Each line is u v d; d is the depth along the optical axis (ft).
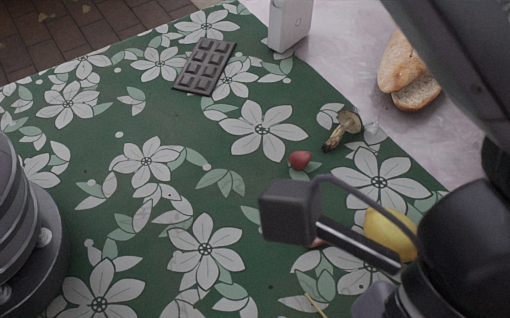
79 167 2.490
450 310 0.741
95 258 2.151
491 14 0.525
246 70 2.765
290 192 0.813
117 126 2.631
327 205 2.154
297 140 2.404
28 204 1.895
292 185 0.833
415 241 0.787
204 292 1.985
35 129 2.705
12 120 2.776
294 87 2.631
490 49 0.541
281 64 2.757
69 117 2.727
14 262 1.863
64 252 2.084
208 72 2.758
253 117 2.538
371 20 2.893
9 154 1.807
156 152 2.481
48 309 2.033
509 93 0.560
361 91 2.554
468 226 0.739
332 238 0.810
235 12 3.114
